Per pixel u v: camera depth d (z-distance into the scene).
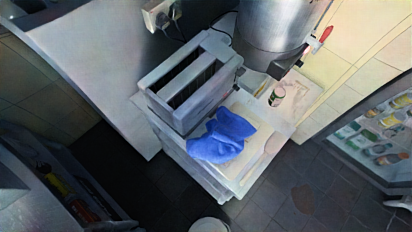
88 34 0.651
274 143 0.869
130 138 1.259
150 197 1.623
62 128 1.575
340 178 1.742
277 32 0.755
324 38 0.781
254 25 0.775
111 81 0.848
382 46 0.904
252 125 0.882
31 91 1.235
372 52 0.940
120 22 0.709
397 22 0.832
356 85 1.094
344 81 1.124
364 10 0.860
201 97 0.719
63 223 0.765
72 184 1.164
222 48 0.803
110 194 1.619
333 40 1.013
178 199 1.626
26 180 0.816
